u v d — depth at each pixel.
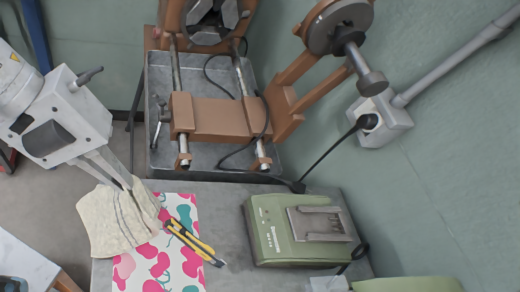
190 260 0.555
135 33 1.280
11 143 0.331
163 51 0.991
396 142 0.551
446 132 0.467
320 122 0.763
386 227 0.563
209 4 0.812
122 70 1.469
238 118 0.763
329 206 0.568
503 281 0.391
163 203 0.613
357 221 0.632
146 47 1.105
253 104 0.771
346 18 0.518
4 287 0.425
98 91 1.606
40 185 1.552
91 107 0.306
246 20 0.894
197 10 0.829
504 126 0.397
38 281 0.608
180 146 0.711
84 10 1.188
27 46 1.348
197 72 1.046
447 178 0.463
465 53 0.427
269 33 1.052
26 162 1.618
